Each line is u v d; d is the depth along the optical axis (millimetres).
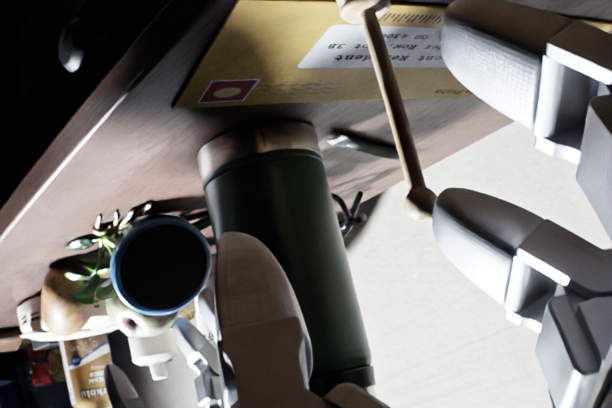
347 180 614
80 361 920
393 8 343
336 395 123
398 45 384
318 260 431
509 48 150
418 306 708
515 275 186
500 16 154
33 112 582
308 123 469
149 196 532
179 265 575
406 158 272
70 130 422
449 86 457
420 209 264
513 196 623
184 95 382
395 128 275
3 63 1360
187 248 574
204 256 583
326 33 353
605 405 93
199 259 581
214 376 588
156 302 575
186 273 579
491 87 158
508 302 193
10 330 895
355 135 512
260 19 325
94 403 910
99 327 805
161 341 867
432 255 694
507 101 157
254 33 336
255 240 154
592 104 133
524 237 184
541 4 374
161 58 342
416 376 711
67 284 640
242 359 127
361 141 514
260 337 130
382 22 354
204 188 467
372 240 754
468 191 200
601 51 139
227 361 129
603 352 155
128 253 552
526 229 186
